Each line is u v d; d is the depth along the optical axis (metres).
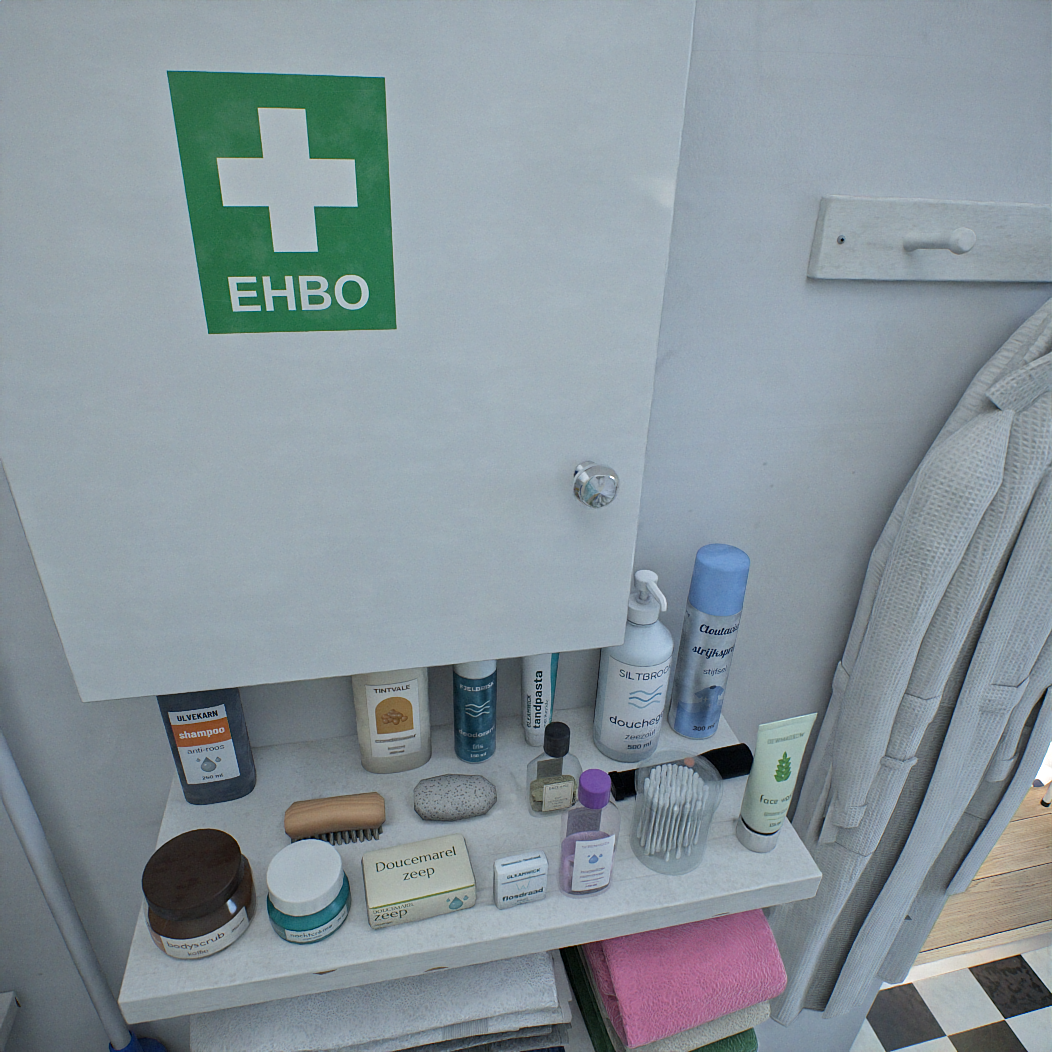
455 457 0.502
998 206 0.654
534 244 0.447
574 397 0.500
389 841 0.686
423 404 0.480
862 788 0.889
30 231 0.387
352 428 0.477
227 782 0.706
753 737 0.951
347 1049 0.664
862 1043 1.566
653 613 0.713
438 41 0.386
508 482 0.520
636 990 0.682
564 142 0.423
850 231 0.636
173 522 0.481
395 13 0.376
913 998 1.653
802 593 0.849
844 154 0.619
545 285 0.460
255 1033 0.632
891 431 0.767
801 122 0.599
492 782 0.753
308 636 0.545
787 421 0.733
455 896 0.611
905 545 0.729
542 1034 0.733
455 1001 0.676
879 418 0.755
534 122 0.414
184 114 0.377
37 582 0.646
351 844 0.681
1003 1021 1.608
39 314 0.406
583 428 0.512
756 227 0.633
